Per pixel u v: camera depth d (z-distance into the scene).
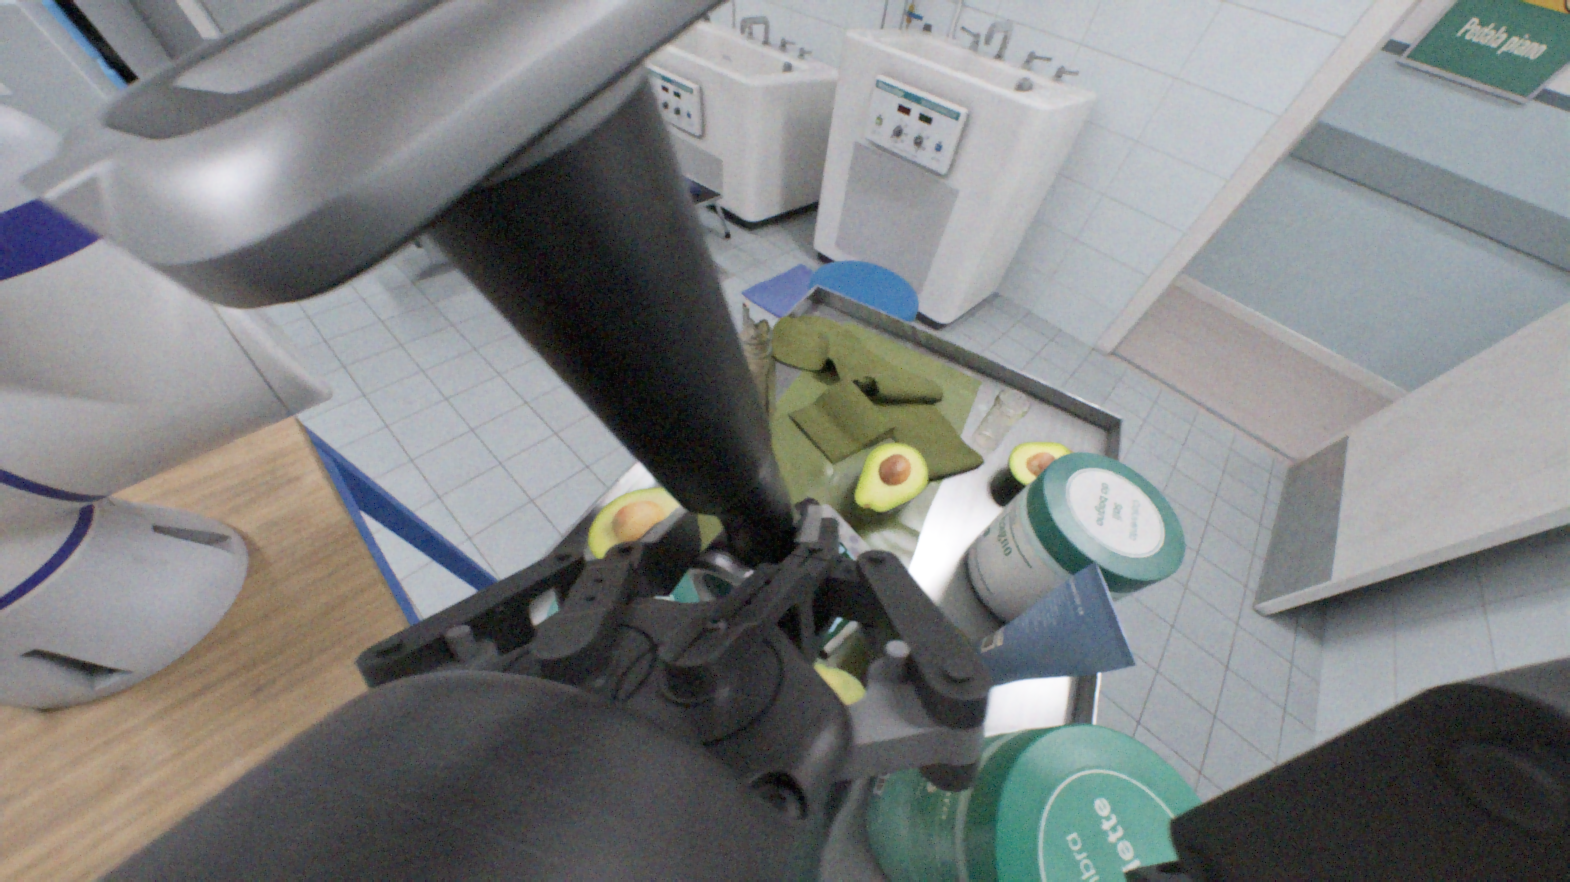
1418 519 1.137
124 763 0.323
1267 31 1.288
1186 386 2.153
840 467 0.444
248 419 0.331
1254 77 1.359
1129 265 1.901
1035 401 0.550
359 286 1.720
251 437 0.498
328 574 0.427
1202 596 1.451
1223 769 1.142
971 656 0.080
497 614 0.105
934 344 0.570
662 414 0.072
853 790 0.292
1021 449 0.454
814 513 0.158
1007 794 0.150
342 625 0.404
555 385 1.565
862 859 0.271
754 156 2.039
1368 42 1.175
